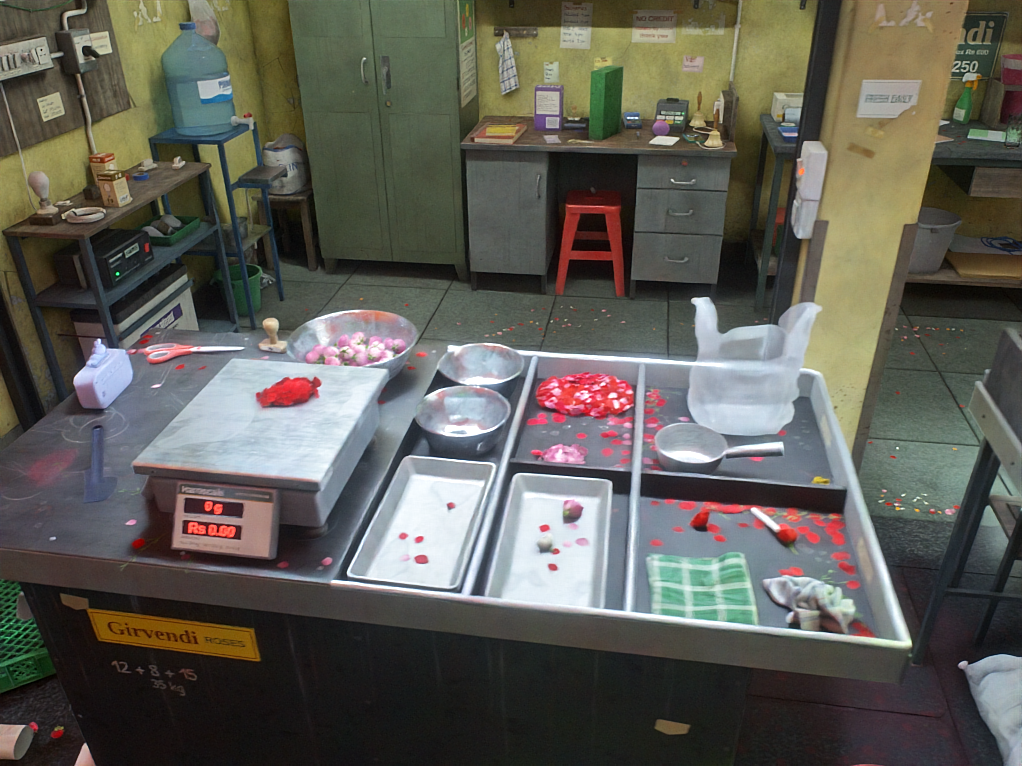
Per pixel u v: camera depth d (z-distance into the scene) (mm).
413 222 4187
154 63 3487
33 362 2907
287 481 1197
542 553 1316
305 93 3951
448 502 1416
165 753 1581
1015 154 3418
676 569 1271
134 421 1567
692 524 1375
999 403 1680
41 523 1306
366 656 1348
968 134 3654
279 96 4461
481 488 1448
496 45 4124
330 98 3943
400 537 1336
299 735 1485
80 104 3034
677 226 3875
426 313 4000
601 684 1292
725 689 1253
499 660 1302
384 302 4118
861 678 1107
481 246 4084
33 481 1404
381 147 4023
